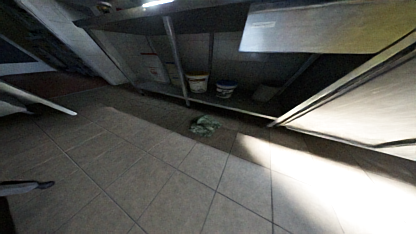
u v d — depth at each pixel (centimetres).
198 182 48.4
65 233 34.5
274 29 32.4
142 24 57.5
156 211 39.5
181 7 35.9
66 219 37.3
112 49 149.7
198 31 76.6
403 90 32.3
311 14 27.2
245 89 113.4
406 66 28.2
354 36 27.3
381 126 44.3
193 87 96.2
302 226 36.6
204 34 85.8
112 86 168.7
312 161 58.4
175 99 128.3
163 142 68.8
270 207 41.0
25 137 70.9
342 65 44.5
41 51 229.1
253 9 29.3
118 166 54.4
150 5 39.4
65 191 44.6
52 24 101.0
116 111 101.9
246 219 38.0
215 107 111.8
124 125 83.5
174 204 41.4
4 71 220.9
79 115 94.9
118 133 75.5
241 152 62.9
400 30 24.0
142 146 65.7
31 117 91.2
